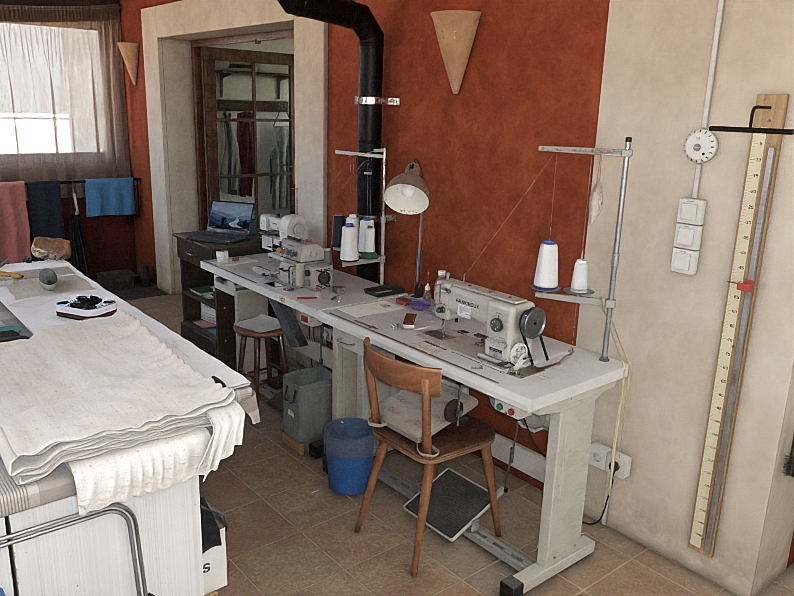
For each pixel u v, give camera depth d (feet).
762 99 7.308
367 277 12.388
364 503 9.291
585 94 8.993
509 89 9.925
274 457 11.291
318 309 10.390
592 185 9.106
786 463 8.063
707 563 8.620
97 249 21.686
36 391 6.081
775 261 7.502
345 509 9.907
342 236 11.070
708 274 8.088
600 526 9.683
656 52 8.186
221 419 5.573
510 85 9.901
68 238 20.281
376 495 10.284
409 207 10.081
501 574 8.628
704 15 7.704
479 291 8.615
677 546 8.907
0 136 19.140
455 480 9.903
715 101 7.746
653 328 8.727
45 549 5.240
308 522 9.576
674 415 8.677
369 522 9.617
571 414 8.038
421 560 8.848
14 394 5.939
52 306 8.769
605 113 8.811
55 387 6.139
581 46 8.937
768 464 7.871
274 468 10.954
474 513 9.298
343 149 13.138
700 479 8.458
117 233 21.962
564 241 9.572
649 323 8.759
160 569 5.893
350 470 10.121
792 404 7.775
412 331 9.511
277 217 13.530
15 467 4.854
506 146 10.115
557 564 8.537
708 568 8.620
